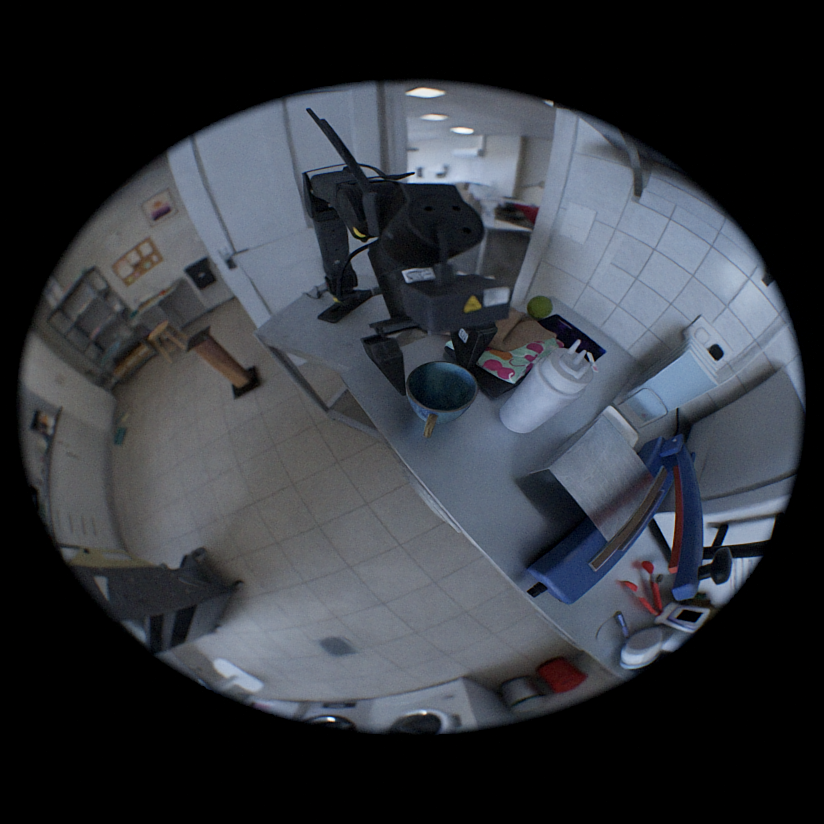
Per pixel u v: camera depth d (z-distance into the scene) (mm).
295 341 551
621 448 235
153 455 1151
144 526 817
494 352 354
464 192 1677
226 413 1347
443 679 409
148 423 1306
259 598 722
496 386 338
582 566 166
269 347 648
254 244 648
